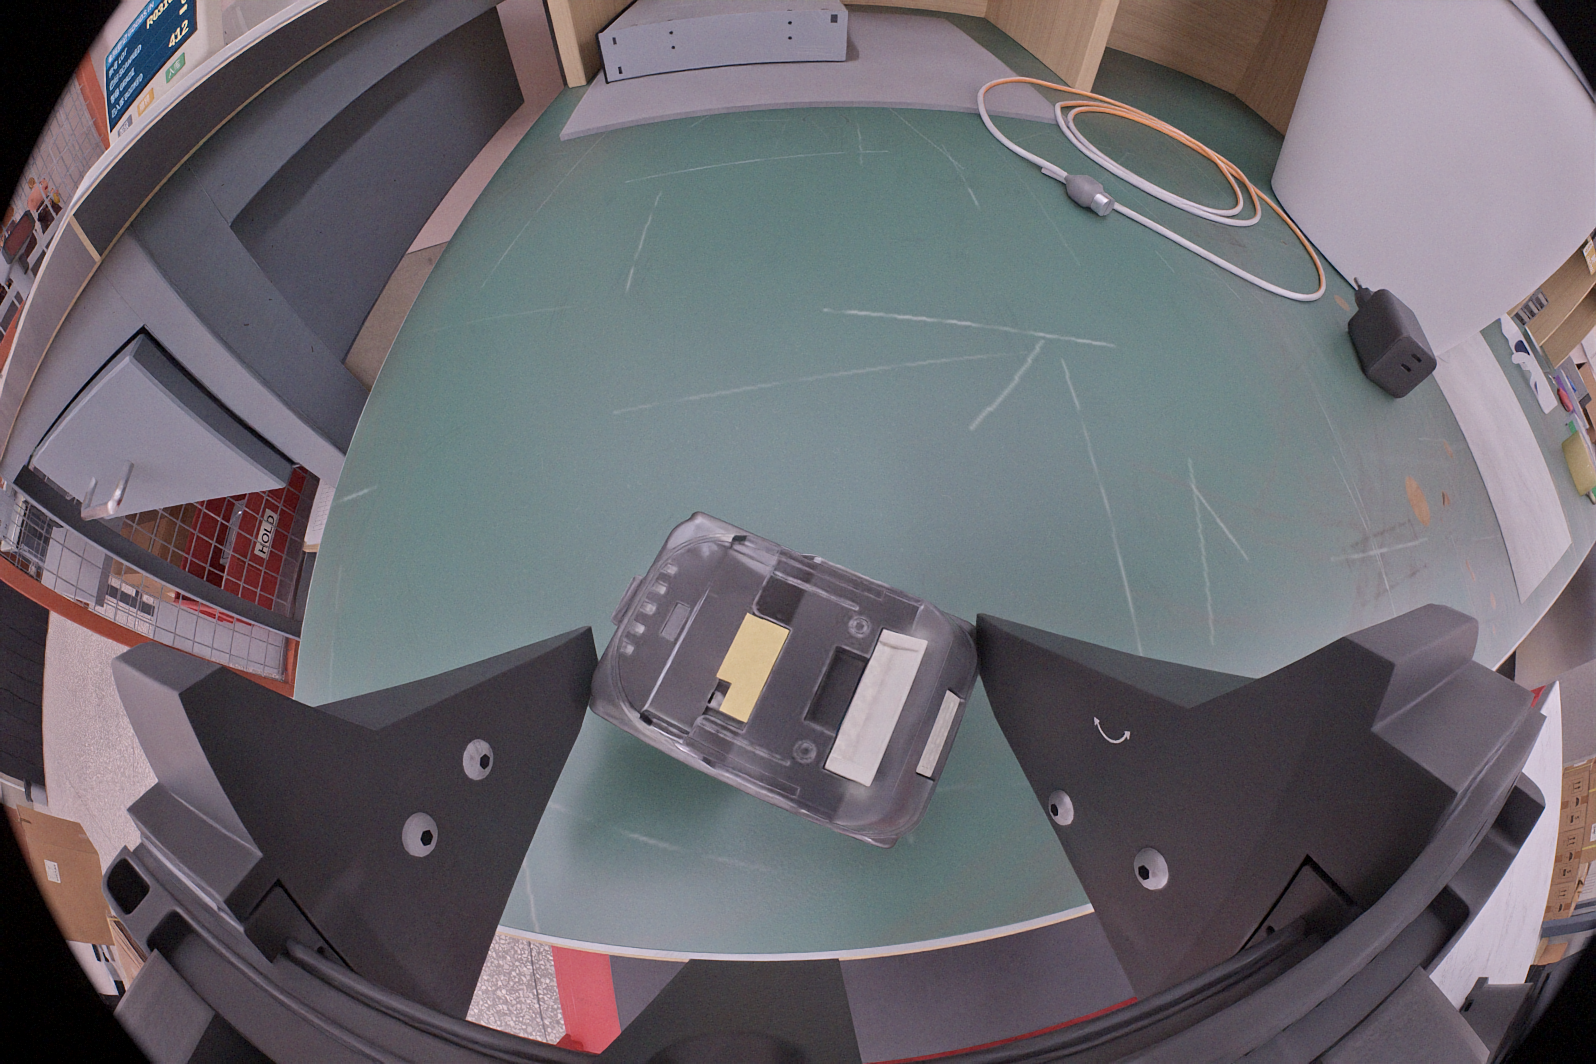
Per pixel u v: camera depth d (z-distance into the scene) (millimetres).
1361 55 112
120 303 55
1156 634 125
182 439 121
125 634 284
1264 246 222
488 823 57
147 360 80
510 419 147
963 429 150
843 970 433
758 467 142
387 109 195
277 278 152
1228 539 138
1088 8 239
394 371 157
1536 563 138
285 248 152
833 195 200
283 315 134
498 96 323
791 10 239
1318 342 187
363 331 788
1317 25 232
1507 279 106
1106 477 145
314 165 153
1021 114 252
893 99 247
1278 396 167
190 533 622
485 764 57
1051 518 139
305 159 144
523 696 70
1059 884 98
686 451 144
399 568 125
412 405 150
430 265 699
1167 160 256
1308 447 156
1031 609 128
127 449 107
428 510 133
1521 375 266
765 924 94
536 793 70
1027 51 344
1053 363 163
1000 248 189
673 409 150
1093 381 161
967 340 165
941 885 99
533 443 144
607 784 106
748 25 243
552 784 75
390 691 53
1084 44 263
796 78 259
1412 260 164
